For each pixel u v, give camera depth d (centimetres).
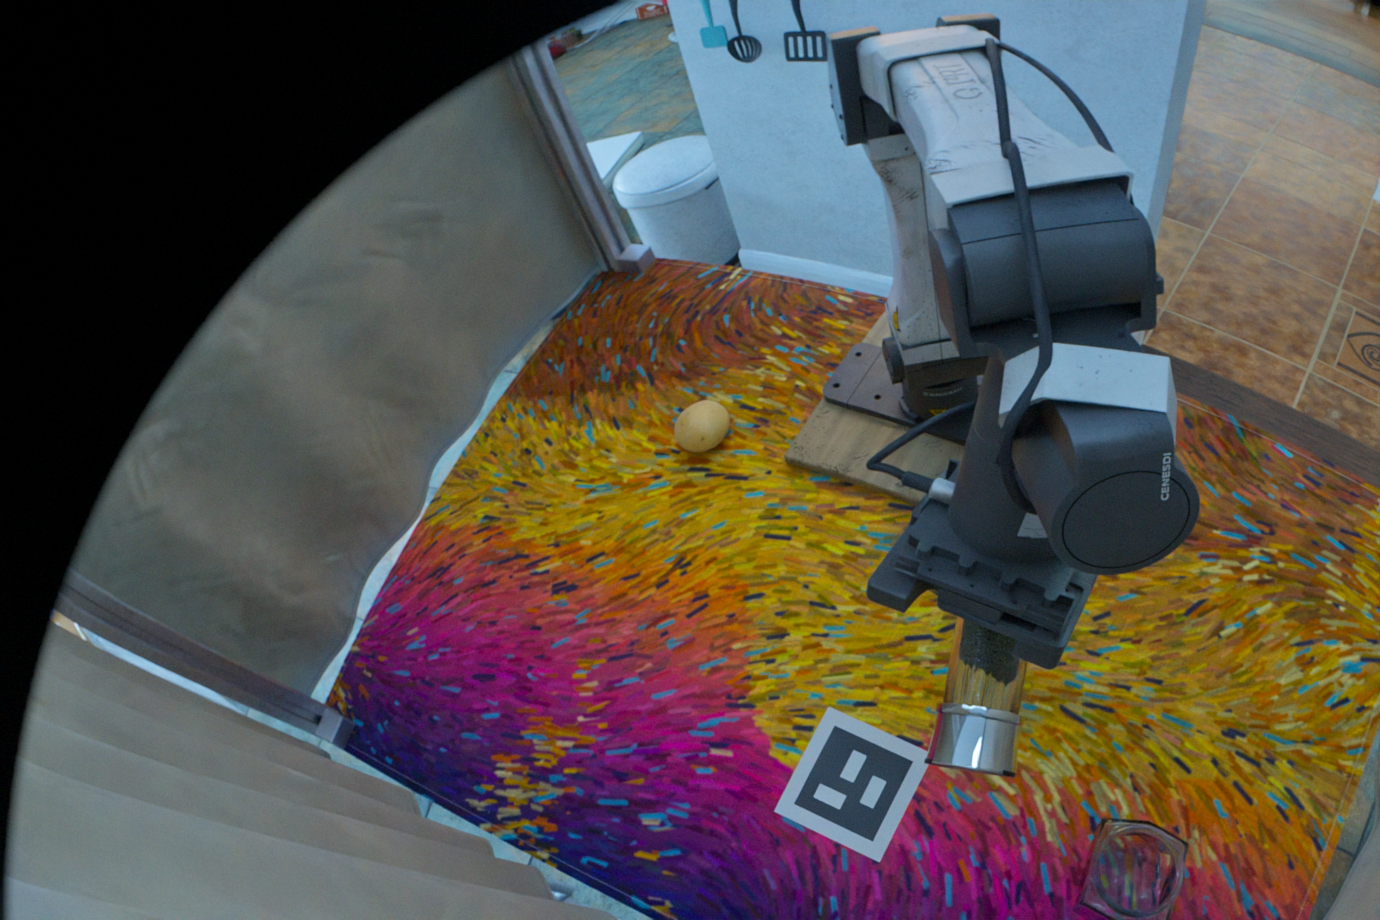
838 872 74.2
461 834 69.1
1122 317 32.6
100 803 18.2
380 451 66.0
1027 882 74.2
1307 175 179.8
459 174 46.9
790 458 75.7
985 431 37.5
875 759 74.8
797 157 126.6
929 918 74.0
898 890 74.1
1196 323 174.4
